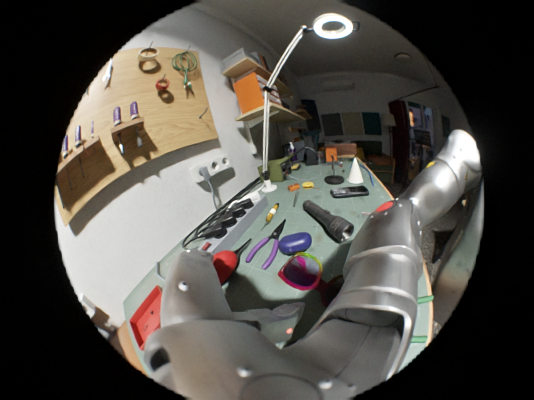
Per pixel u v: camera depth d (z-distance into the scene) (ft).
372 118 5.791
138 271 0.639
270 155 3.150
